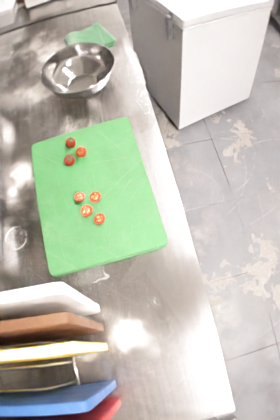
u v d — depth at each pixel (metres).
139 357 0.705
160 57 1.611
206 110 1.906
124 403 0.663
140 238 0.796
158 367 0.694
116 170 0.870
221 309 1.572
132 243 0.792
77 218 0.825
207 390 0.664
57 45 1.128
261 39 1.529
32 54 1.120
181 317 0.736
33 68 1.084
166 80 1.713
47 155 0.904
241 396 1.389
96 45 0.980
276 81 2.126
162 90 1.845
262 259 1.654
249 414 1.345
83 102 0.994
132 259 0.796
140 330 0.730
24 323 0.442
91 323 0.591
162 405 0.657
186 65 1.466
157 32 1.468
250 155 1.893
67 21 1.194
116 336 0.727
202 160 1.896
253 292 1.592
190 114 1.859
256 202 1.777
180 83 1.577
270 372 1.423
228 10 1.234
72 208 0.836
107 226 0.812
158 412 0.650
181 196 1.817
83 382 0.687
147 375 0.688
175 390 0.670
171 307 0.746
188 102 1.745
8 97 1.036
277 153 1.891
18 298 0.457
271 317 1.533
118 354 0.710
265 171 1.847
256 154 1.894
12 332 0.454
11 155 0.936
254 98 2.065
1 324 0.442
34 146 0.920
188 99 1.720
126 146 0.897
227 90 1.825
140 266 0.788
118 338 0.725
